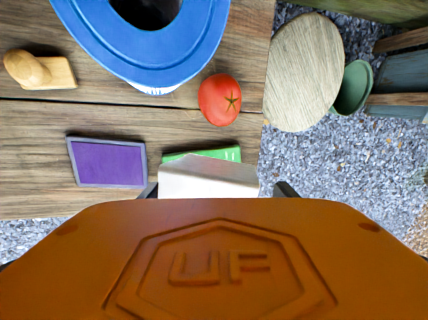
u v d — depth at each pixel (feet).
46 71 0.822
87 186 1.128
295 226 0.184
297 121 2.399
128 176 1.144
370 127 4.311
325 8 2.957
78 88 0.937
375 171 4.934
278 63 2.054
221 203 0.228
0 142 0.969
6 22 0.789
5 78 0.865
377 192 5.302
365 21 3.313
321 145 4.241
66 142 1.004
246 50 1.013
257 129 1.221
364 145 4.487
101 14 0.405
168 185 0.367
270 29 0.993
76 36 0.412
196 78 1.023
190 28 0.446
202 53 0.473
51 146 1.024
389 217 5.933
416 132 4.633
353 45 3.449
